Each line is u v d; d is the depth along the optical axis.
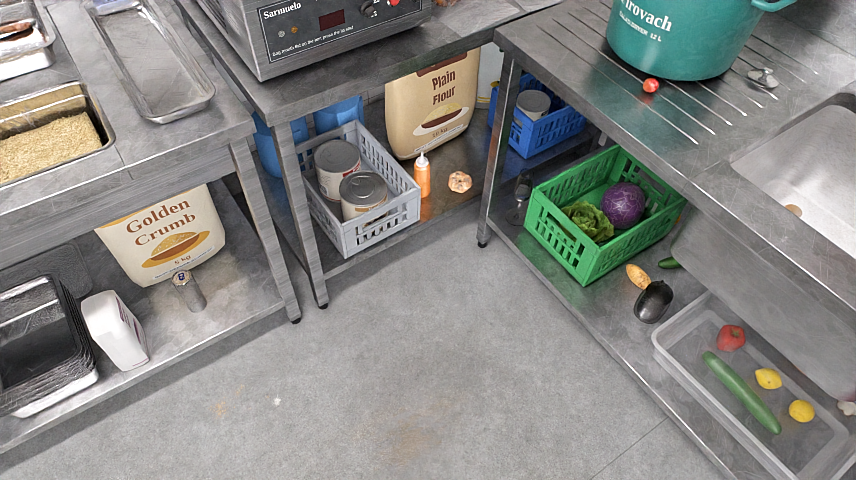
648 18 1.212
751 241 1.063
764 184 1.526
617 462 1.670
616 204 1.850
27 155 1.201
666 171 1.161
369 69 1.313
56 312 1.635
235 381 1.793
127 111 1.206
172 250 1.708
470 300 1.994
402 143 1.998
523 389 1.800
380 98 2.370
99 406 1.735
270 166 2.017
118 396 1.755
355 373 1.819
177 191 1.278
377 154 1.983
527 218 1.890
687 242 1.320
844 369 1.120
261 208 1.438
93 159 1.118
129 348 1.552
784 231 1.049
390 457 1.663
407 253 2.110
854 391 1.133
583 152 2.325
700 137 1.199
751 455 1.493
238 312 1.750
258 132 1.904
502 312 1.967
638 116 1.235
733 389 1.569
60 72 1.280
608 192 1.889
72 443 1.666
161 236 1.645
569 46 1.387
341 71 1.306
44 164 1.192
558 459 1.671
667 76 1.283
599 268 1.759
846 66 1.364
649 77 1.319
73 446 1.661
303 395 1.771
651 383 1.609
